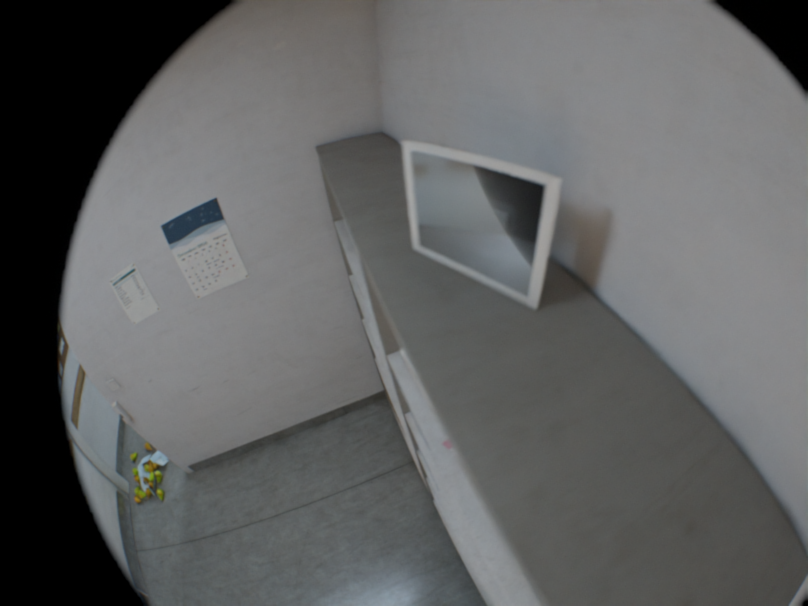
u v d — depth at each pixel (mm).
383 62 898
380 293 453
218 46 547
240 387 1676
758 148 183
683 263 318
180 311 1187
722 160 225
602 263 438
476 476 286
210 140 825
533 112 431
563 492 276
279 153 1029
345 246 1169
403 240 549
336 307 1684
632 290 405
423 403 730
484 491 277
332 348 1859
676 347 366
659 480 278
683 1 135
